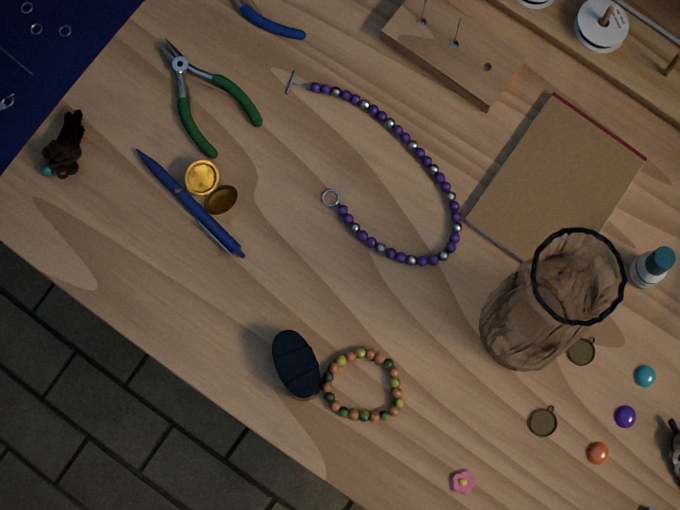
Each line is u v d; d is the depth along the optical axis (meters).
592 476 0.835
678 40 0.923
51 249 0.875
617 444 0.841
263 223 0.882
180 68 0.905
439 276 0.873
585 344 0.860
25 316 1.618
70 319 1.618
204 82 0.912
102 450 1.570
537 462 0.837
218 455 1.576
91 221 0.881
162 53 0.918
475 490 0.832
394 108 0.908
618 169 0.888
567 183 0.885
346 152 0.898
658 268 0.812
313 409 0.846
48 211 0.883
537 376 0.854
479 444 0.841
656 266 0.812
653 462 0.838
